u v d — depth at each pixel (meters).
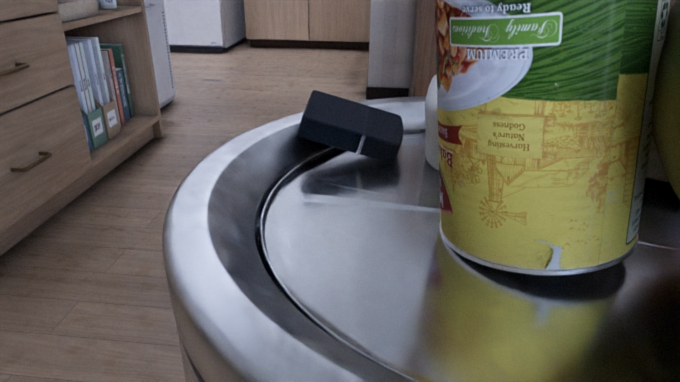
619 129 0.162
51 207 1.463
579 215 0.171
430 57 2.017
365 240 0.212
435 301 0.176
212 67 3.273
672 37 0.156
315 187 0.257
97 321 1.060
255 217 0.222
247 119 2.295
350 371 0.125
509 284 0.185
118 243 1.337
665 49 0.159
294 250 0.205
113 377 0.922
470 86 0.171
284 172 0.266
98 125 1.702
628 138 0.165
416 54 2.113
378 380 0.126
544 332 0.163
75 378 0.920
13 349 0.985
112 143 1.740
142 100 2.011
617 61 0.153
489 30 0.159
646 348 0.156
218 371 0.137
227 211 0.209
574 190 0.168
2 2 1.169
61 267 1.237
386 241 0.211
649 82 0.162
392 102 0.338
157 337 1.017
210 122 2.255
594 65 0.153
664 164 0.164
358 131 0.275
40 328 1.040
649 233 0.217
